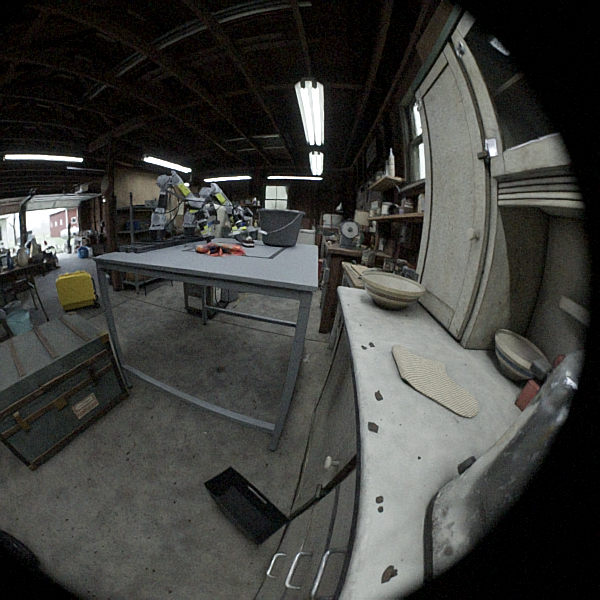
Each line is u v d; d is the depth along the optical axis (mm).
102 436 773
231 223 5448
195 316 2297
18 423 408
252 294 3036
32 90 709
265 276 606
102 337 911
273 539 369
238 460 771
